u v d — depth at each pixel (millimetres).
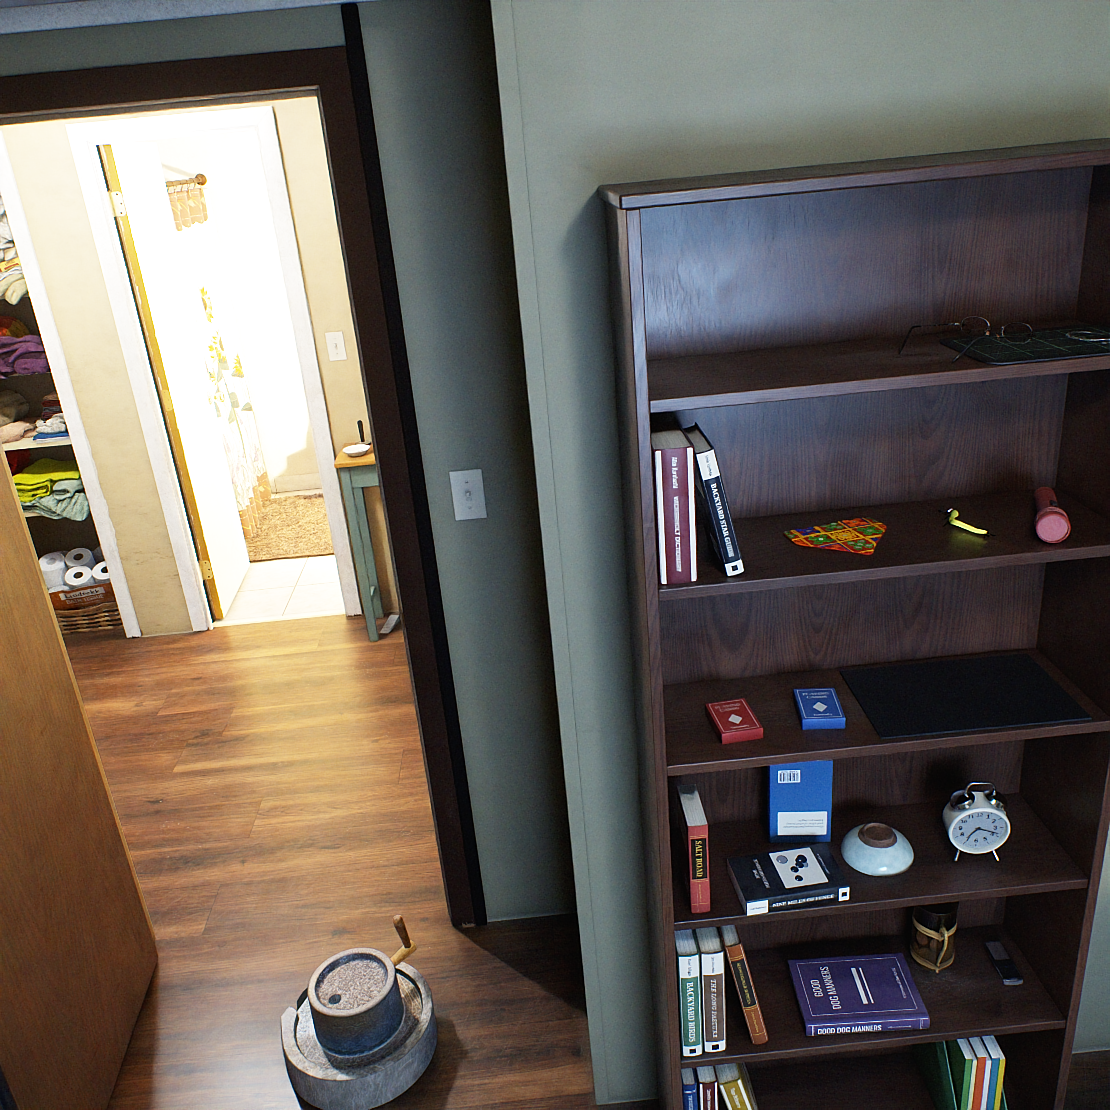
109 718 3789
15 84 1806
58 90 1814
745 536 1528
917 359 1353
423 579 2227
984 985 1828
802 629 1683
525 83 1348
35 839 2018
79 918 2173
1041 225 1446
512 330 2040
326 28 1812
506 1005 2376
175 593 4353
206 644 4303
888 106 1384
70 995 2089
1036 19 1351
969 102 1387
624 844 1852
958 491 1600
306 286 3883
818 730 1547
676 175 1404
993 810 1635
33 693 2085
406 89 1857
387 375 2046
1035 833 1733
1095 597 1521
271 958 2581
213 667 4101
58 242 3773
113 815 2422
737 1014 1816
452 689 2338
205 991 2497
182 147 5399
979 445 1572
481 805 2490
